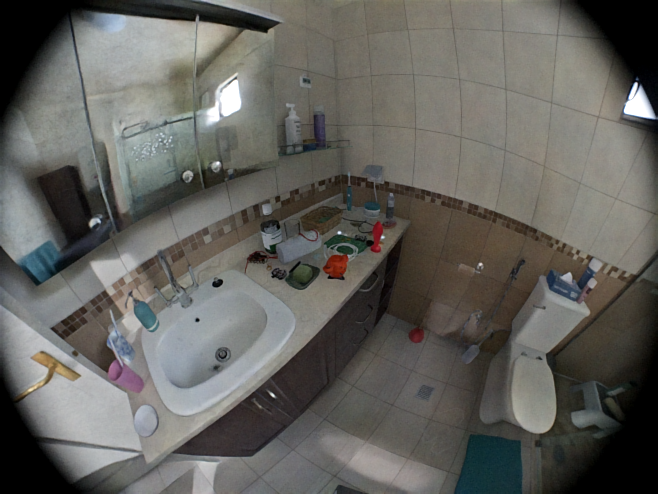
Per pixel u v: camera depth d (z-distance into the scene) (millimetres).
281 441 699
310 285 687
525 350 610
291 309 594
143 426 165
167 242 537
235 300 653
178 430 203
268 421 551
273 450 635
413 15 405
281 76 642
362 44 683
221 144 467
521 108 391
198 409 264
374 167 1094
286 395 601
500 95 434
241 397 344
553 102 253
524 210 615
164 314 502
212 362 509
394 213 1163
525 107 373
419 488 343
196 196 589
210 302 592
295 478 476
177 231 563
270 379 476
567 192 377
